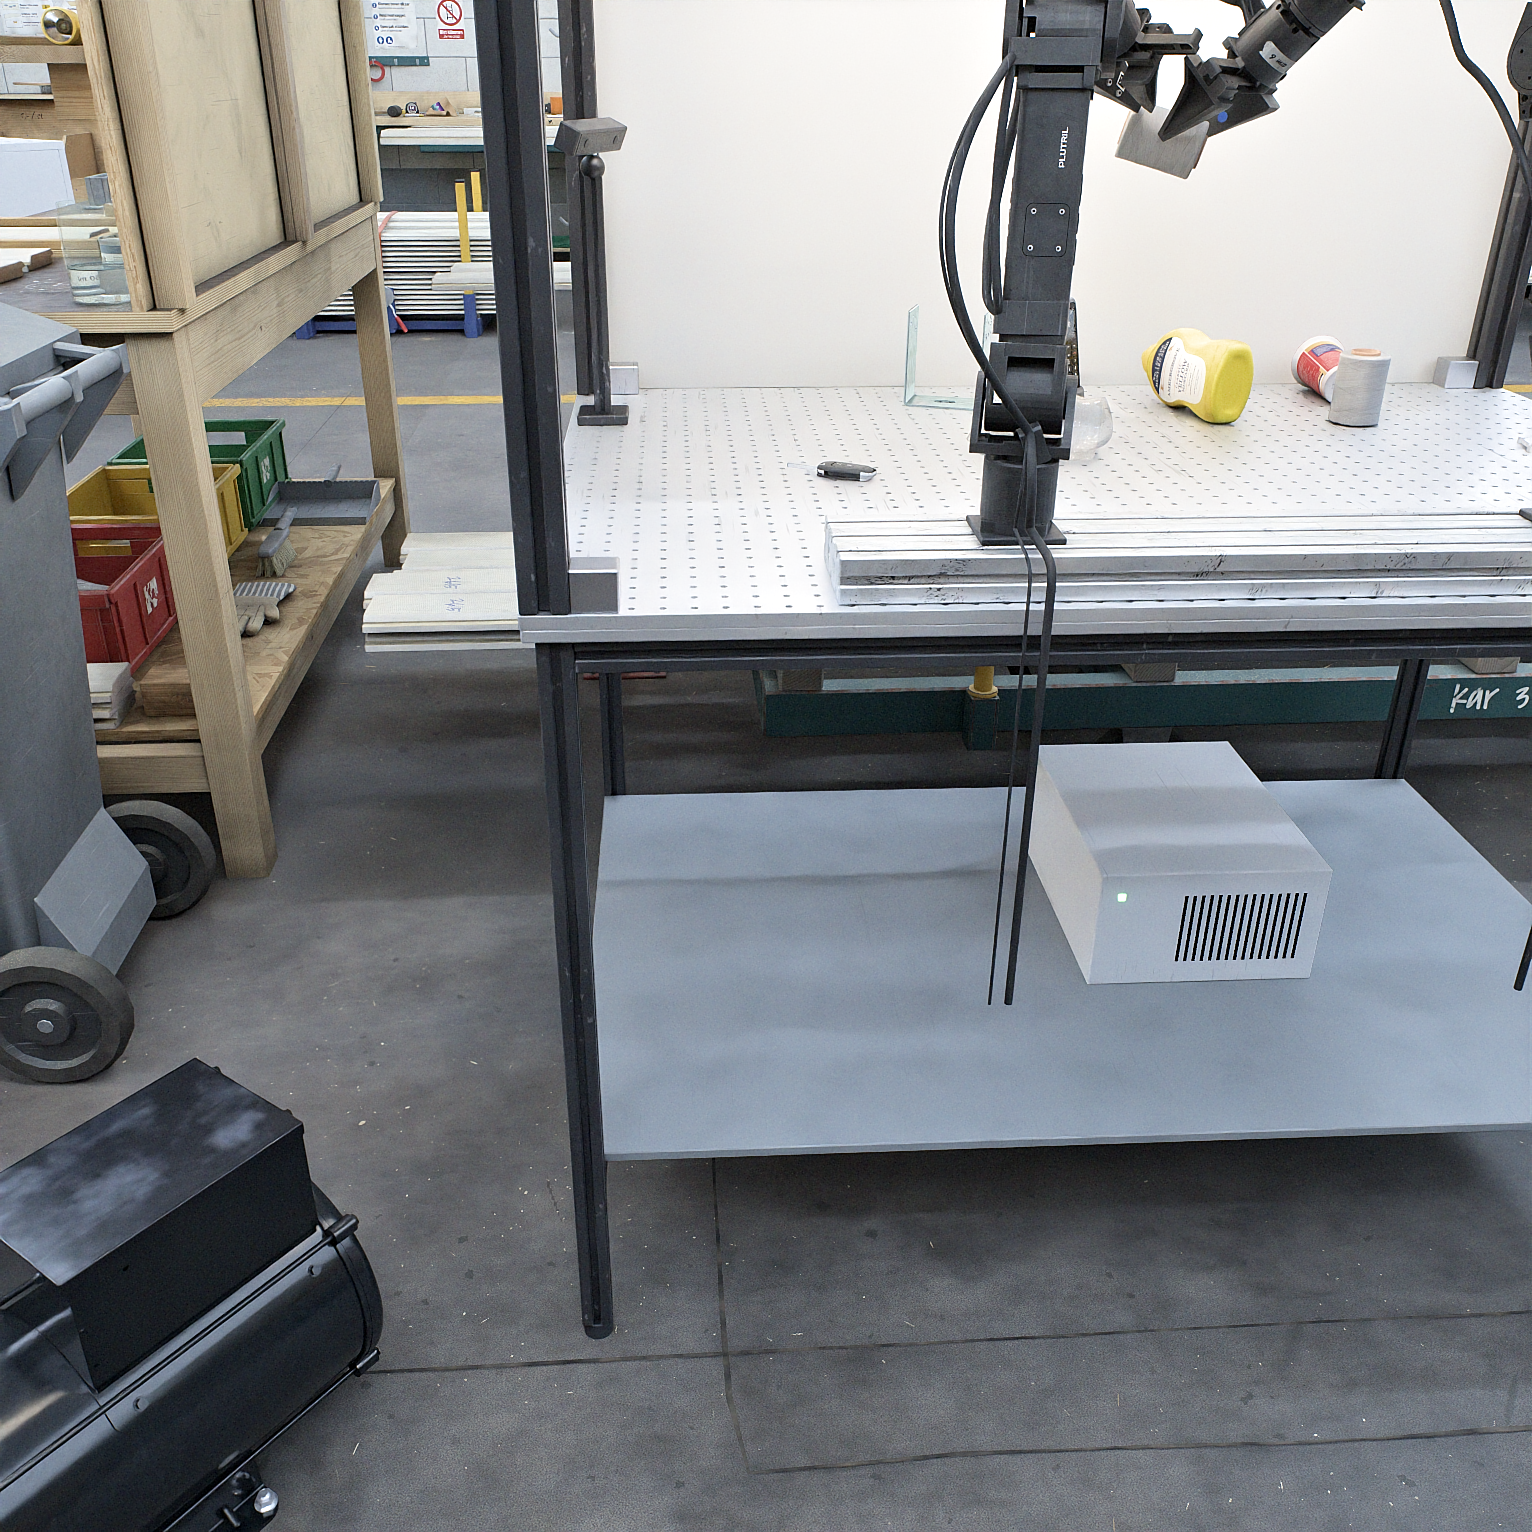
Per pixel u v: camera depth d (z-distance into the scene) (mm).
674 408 1785
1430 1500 1337
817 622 1137
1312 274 1870
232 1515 1307
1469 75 1771
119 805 2148
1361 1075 1540
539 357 1034
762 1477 1356
